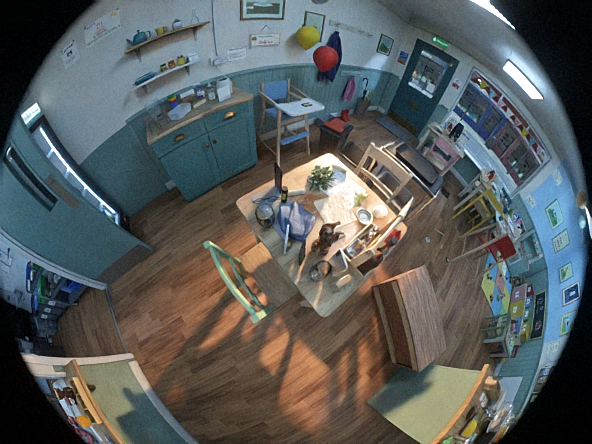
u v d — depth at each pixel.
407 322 0.942
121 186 1.194
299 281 0.697
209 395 0.876
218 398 0.876
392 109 2.851
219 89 0.982
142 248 1.236
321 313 0.642
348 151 1.495
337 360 1.122
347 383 1.017
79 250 0.644
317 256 0.749
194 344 1.083
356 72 1.911
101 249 0.847
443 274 1.500
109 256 0.958
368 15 0.939
